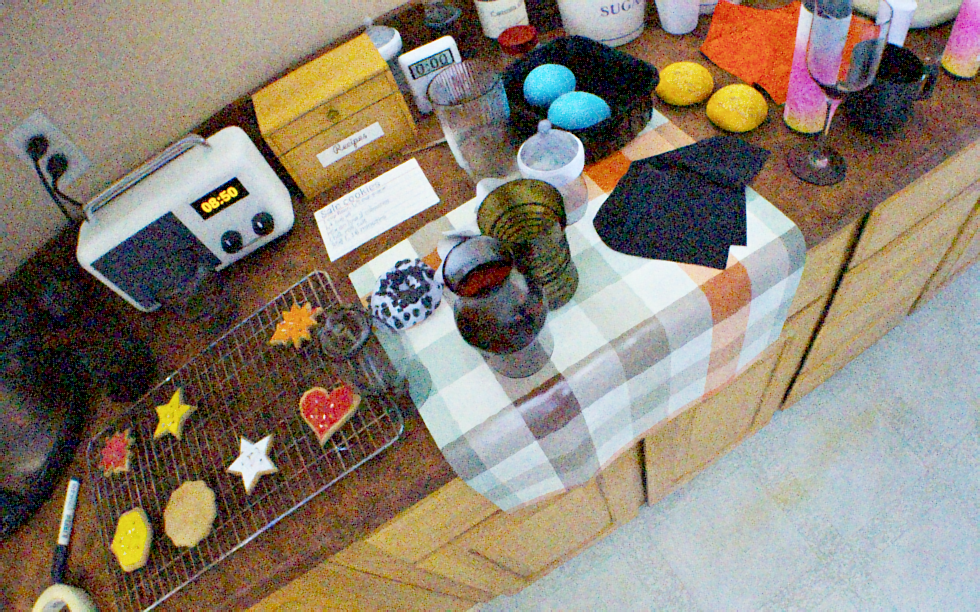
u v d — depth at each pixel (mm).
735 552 1317
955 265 1219
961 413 1340
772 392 1077
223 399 598
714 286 566
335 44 726
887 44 569
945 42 677
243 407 609
